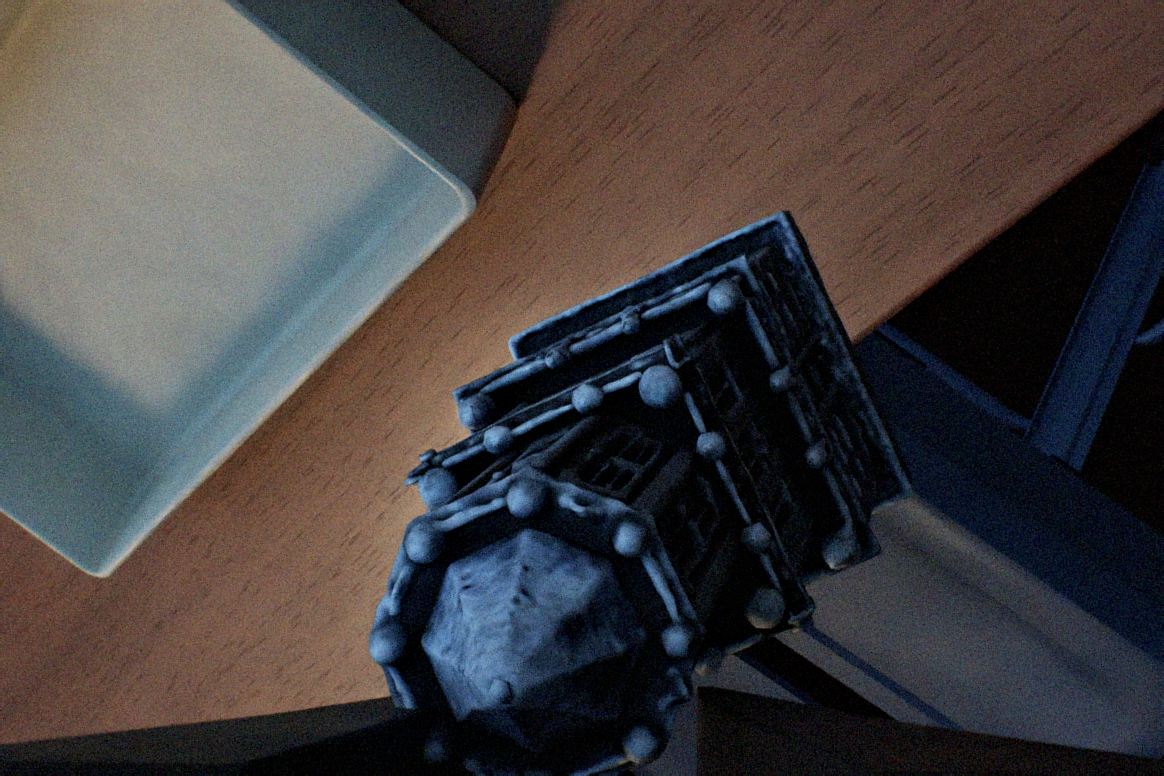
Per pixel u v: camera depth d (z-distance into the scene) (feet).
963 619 3.548
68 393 2.159
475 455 0.694
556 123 1.717
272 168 1.846
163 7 1.769
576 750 0.577
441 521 0.573
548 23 1.655
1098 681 3.529
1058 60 1.514
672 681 0.566
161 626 2.402
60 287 2.054
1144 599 3.475
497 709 0.534
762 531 0.681
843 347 0.990
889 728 0.527
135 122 1.869
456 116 1.660
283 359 1.944
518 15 1.660
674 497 0.621
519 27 1.667
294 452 2.113
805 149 1.645
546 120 1.719
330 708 0.575
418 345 1.947
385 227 1.840
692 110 1.660
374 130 1.774
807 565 0.837
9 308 2.103
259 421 1.902
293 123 1.802
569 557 0.566
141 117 1.862
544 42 1.668
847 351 0.990
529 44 1.675
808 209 1.682
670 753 4.083
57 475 2.175
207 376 2.062
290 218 1.878
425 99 1.650
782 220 0.988
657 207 1.737
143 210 1.940
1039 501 3.504
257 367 2.019
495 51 1.691
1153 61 1.487
